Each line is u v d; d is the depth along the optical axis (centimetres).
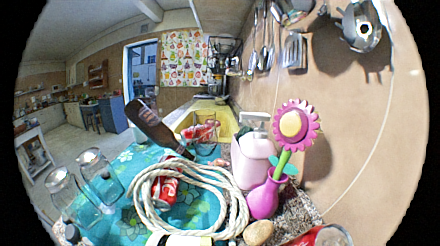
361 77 5.1
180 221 12.9
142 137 33.8
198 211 15.6
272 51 22.9
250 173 19.4
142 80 556.6
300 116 9.3
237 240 10.4
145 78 554.2
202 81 182.2
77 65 120.1
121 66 167.0
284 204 14.7
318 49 11.1
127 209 11.5
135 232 8.2
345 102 7.9
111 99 154.0
